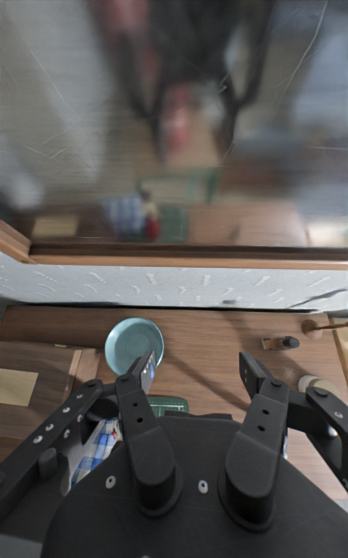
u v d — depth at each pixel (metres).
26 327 0.507
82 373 0.392
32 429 0.312
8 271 0.306
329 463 0.071
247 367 0.115
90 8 0.058
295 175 0.111
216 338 0.488
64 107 0.082
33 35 0.063
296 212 0.140
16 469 0.054
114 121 0.086
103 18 0.059
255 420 0.063
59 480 0.057
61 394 0.330
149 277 0.313
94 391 0.091
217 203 0.134
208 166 0.107
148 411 0.070
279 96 0.076
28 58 0.068
